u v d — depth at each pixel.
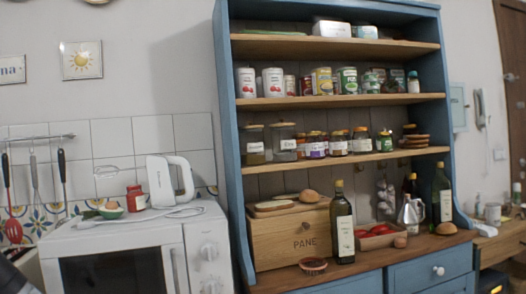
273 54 1.102
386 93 1.160
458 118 1.409
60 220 0.923
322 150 1.033
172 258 0.649
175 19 1.103
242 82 0.942
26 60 0.951
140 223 0.737
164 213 0.790
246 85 0.942
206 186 1.125
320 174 1.246
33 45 0.958
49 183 0.967
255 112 1.167
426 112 1.266
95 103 1.023
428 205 1.295
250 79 0.948
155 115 1.073
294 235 0.942
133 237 0.666
